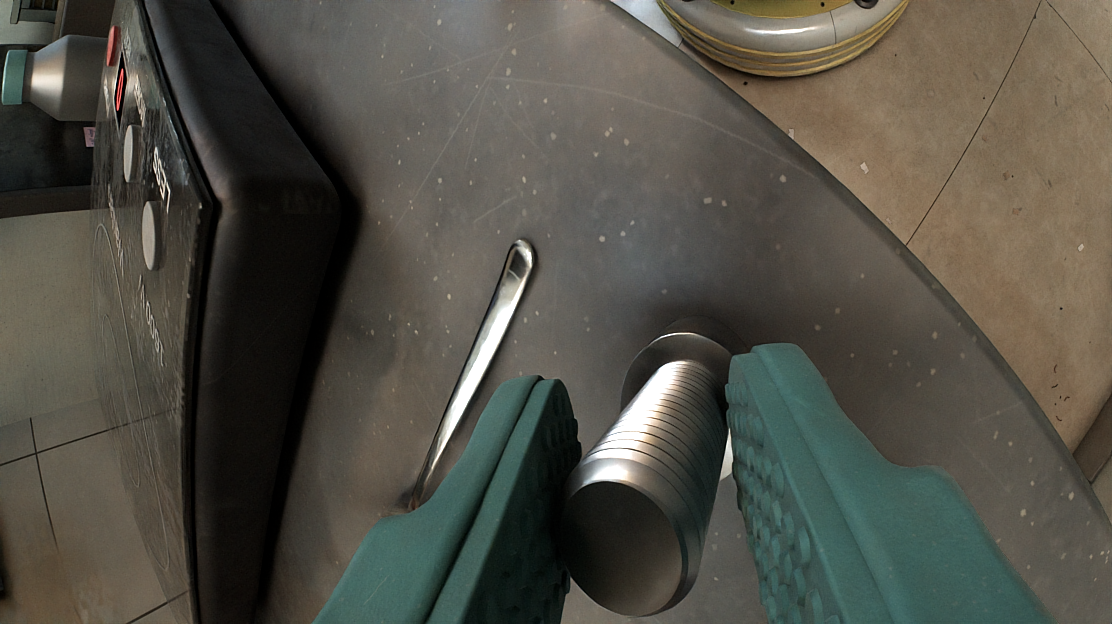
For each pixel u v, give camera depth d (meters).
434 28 0.131
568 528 0.052
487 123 0.126
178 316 0.113
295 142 0.140
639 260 0.111
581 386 0.123
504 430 0.055
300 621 0.233
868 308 0.089
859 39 0.602
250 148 0.119
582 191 0.116
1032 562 0.073
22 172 0.251
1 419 0.233
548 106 0.117
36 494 0.230
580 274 0.119
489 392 0.137
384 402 0.161
